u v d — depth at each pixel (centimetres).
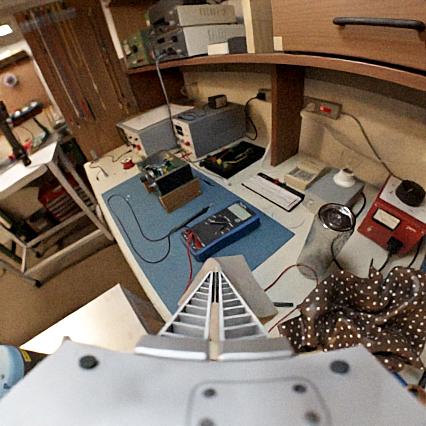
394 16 11.3
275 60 26.8
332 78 41.7
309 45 21.9
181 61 44.6
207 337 7.4
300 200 52.3
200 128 66.8
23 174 86.8
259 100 67.8
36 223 155.2
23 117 130.3
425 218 28.7
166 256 43.8
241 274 39.8
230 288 13.3
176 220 53.8
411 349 18.3
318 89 49.8
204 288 13.2
